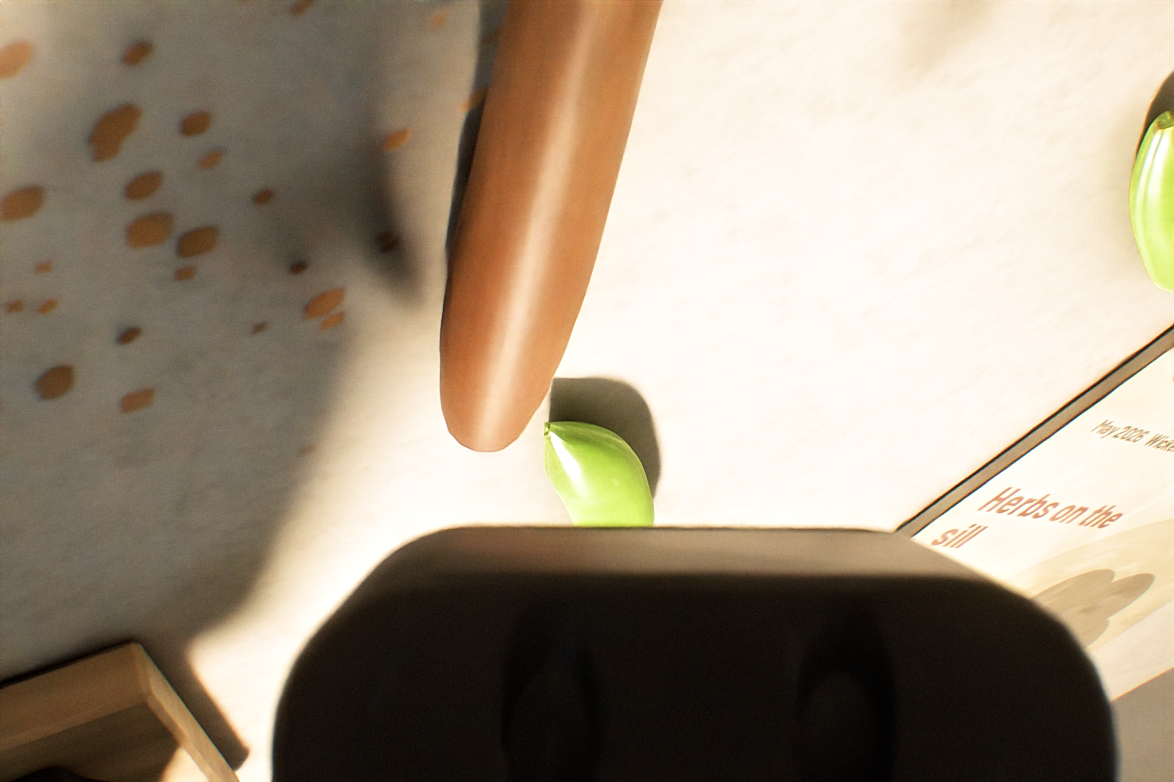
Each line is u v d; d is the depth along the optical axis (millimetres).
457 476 274
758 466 320
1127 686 666
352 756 79
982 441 356
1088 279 304
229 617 287
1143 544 466
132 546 252
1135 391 353
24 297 192
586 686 81
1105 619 526
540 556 86
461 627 79
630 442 288
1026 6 220
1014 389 337
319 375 231
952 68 226
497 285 193
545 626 80
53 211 181
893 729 80
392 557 94
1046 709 80
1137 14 232
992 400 338
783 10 201
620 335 254
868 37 212
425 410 251
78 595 259
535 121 170
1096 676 80
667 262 241
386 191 201
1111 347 338
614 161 178
